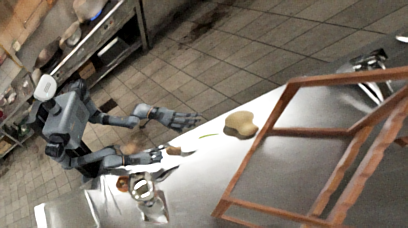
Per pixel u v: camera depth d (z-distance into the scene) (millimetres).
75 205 1112
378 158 377
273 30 1265
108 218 934
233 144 682
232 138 690
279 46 1213
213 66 1461
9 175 3259
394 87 486
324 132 534
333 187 472
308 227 478
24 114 3157
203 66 1516
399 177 441
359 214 461
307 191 529
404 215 422
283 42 1205
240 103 1258
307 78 441
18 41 2192
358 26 1003
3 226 2842
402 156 447
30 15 1923
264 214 571
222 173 676
